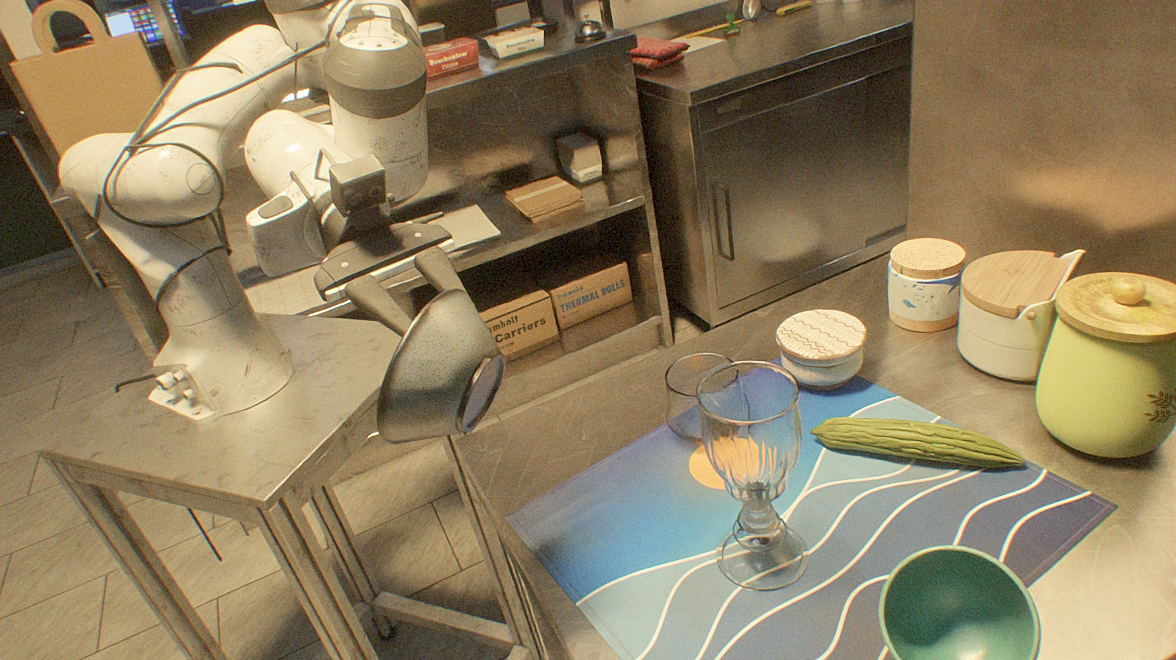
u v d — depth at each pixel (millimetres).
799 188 2360
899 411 829
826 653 606
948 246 938
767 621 640
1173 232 780
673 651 632
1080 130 830
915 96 1019
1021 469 729
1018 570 637
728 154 2196
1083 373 682
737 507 754
